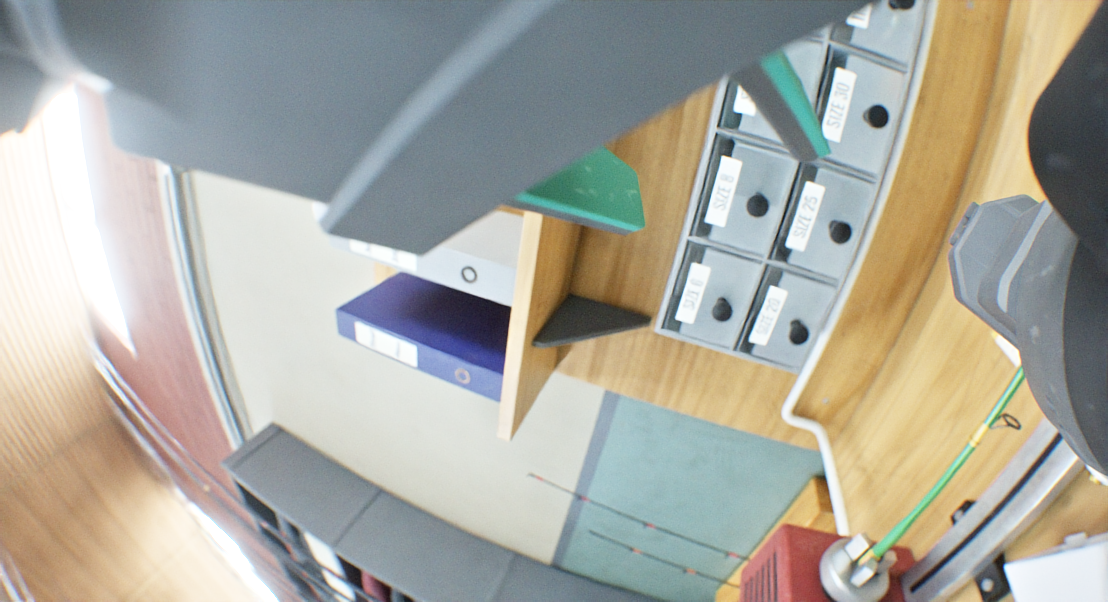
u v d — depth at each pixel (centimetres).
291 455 114.1
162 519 272.8
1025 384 24.6
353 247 53.3
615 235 59.5
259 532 107.5
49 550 160.5
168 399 176.1
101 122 107.5
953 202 41.3
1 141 116.6
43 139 141.9
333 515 100.3
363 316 59.1
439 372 56.6
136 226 119.0
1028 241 9.2
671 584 89.8
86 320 197.1
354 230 7.4
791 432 61.8
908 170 42.4
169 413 186.7
